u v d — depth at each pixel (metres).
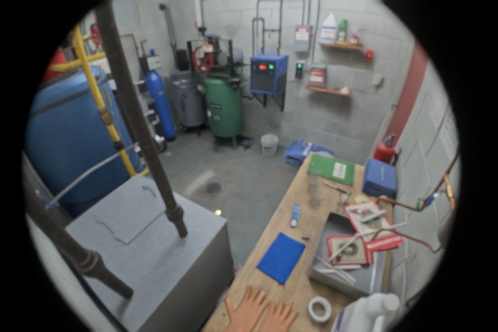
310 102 2.419
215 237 0.660
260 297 0.657
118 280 0.448
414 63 1.396
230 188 2.362
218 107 2.561
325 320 0.590
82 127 0.896
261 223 1.956
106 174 1.093
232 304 0.650
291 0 1.846
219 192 2.316
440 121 0.648
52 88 0.729
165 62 2.938
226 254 0.810
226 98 2.489
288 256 0.778
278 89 2.230
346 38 1.805
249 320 0.599
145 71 2.706
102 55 0.764
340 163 1.222
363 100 2.065
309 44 1.972
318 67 2.014
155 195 0.790
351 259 0.721
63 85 0.763
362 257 0.720
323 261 0.738
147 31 2.491
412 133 1.002
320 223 0.899
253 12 2.119
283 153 2.899
